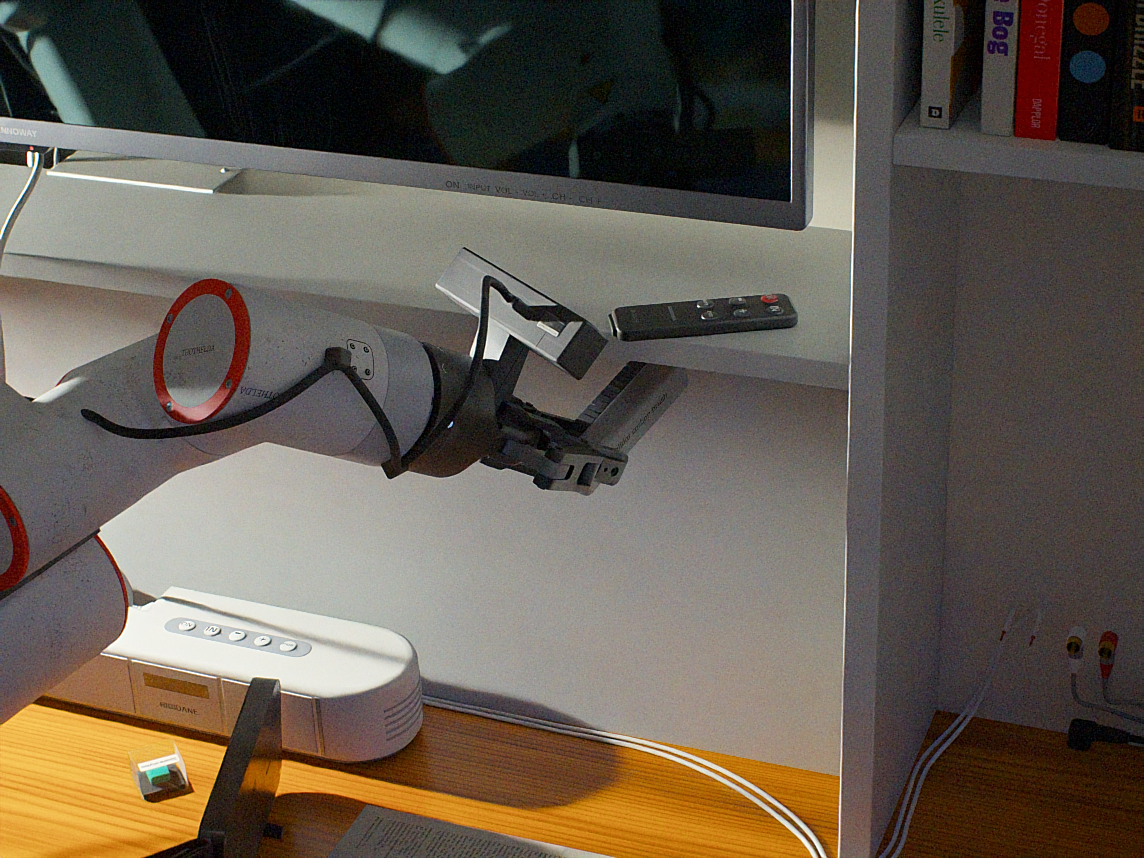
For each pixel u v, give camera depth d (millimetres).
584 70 1423
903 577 1489
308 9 1475
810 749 1614
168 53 1529
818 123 1504
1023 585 1607
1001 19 1242
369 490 1652
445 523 1641
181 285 1512
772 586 1563
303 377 1235
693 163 1425
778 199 1415
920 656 1587
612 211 1575
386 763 1650
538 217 1571
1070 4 1226
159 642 1676
